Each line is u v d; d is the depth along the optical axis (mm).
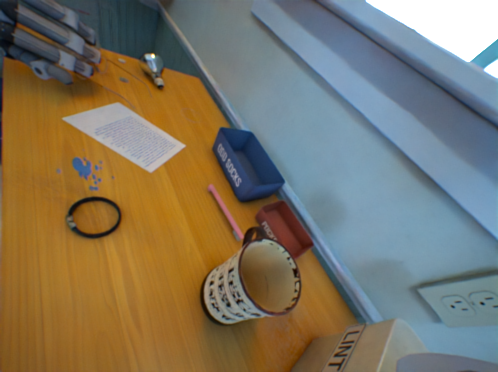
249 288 337
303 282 428
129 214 328
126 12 1022
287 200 569
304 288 419
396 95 331
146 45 1182
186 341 263
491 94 226
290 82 506
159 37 1125
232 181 486
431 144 308
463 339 329
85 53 381
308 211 530
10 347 192
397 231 377
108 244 286
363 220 422
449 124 289
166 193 389
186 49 882
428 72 271
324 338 332
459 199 294
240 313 227
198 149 524
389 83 336
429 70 264
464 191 289
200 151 523
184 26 887
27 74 394
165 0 993
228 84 708
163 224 347
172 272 307
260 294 302
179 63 980
